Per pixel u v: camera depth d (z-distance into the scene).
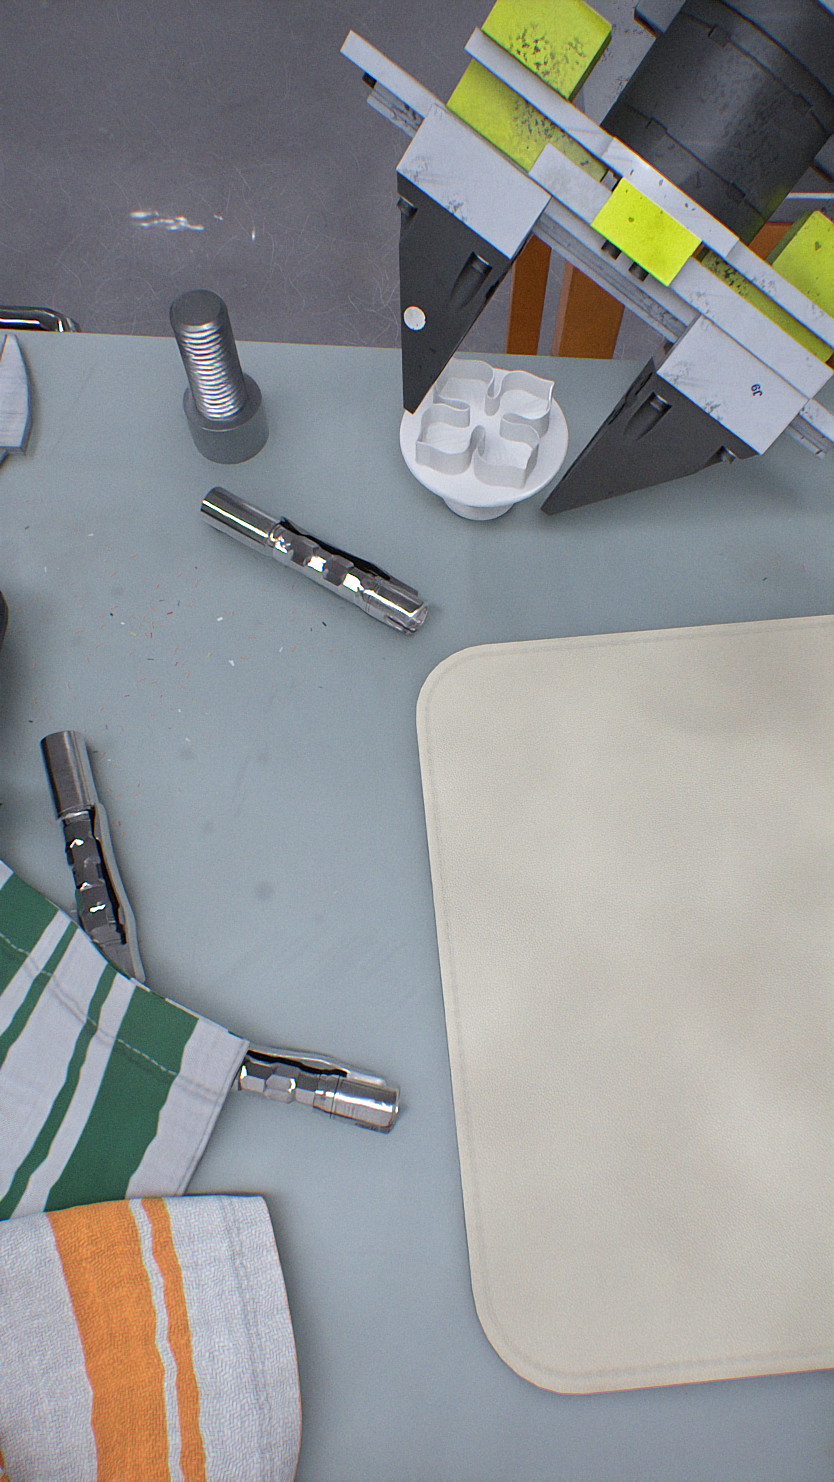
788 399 0.305
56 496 0.390
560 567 0.376
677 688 0.353
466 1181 0.294
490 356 0.414
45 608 0.371
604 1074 0.305
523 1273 0.285
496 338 1.444
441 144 0.290
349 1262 0.289
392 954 0.322
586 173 0.286
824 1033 0.309
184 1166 0.295
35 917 0.322
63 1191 0.295
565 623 0.367
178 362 0.414
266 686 0.359
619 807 0.337
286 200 1.552
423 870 0.333
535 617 0.368
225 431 0.376
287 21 1.709
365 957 0.322
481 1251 0.287
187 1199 0.285
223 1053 0.295
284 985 0.319
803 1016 0.310
